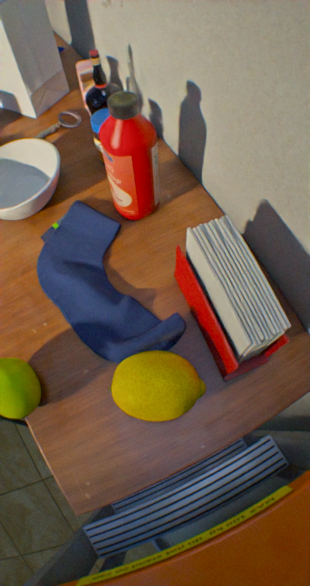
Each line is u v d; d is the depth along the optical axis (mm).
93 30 522
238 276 307
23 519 1135
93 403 390
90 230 468
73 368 407
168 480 733
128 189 411
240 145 352
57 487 1196
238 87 292
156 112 505
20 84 505
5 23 374
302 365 393
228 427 372
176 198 490
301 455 417
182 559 203
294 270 380
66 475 357
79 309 430
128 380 334
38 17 415
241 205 424
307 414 519
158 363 339
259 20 203
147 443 370
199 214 478
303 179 285
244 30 227
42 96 559
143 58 429
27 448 1260
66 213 481
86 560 396
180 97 409
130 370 339
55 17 677
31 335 424
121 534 461
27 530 1114
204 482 498
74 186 508
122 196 427
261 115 288
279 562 194
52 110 587
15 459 1241
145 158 371
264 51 226
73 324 425
